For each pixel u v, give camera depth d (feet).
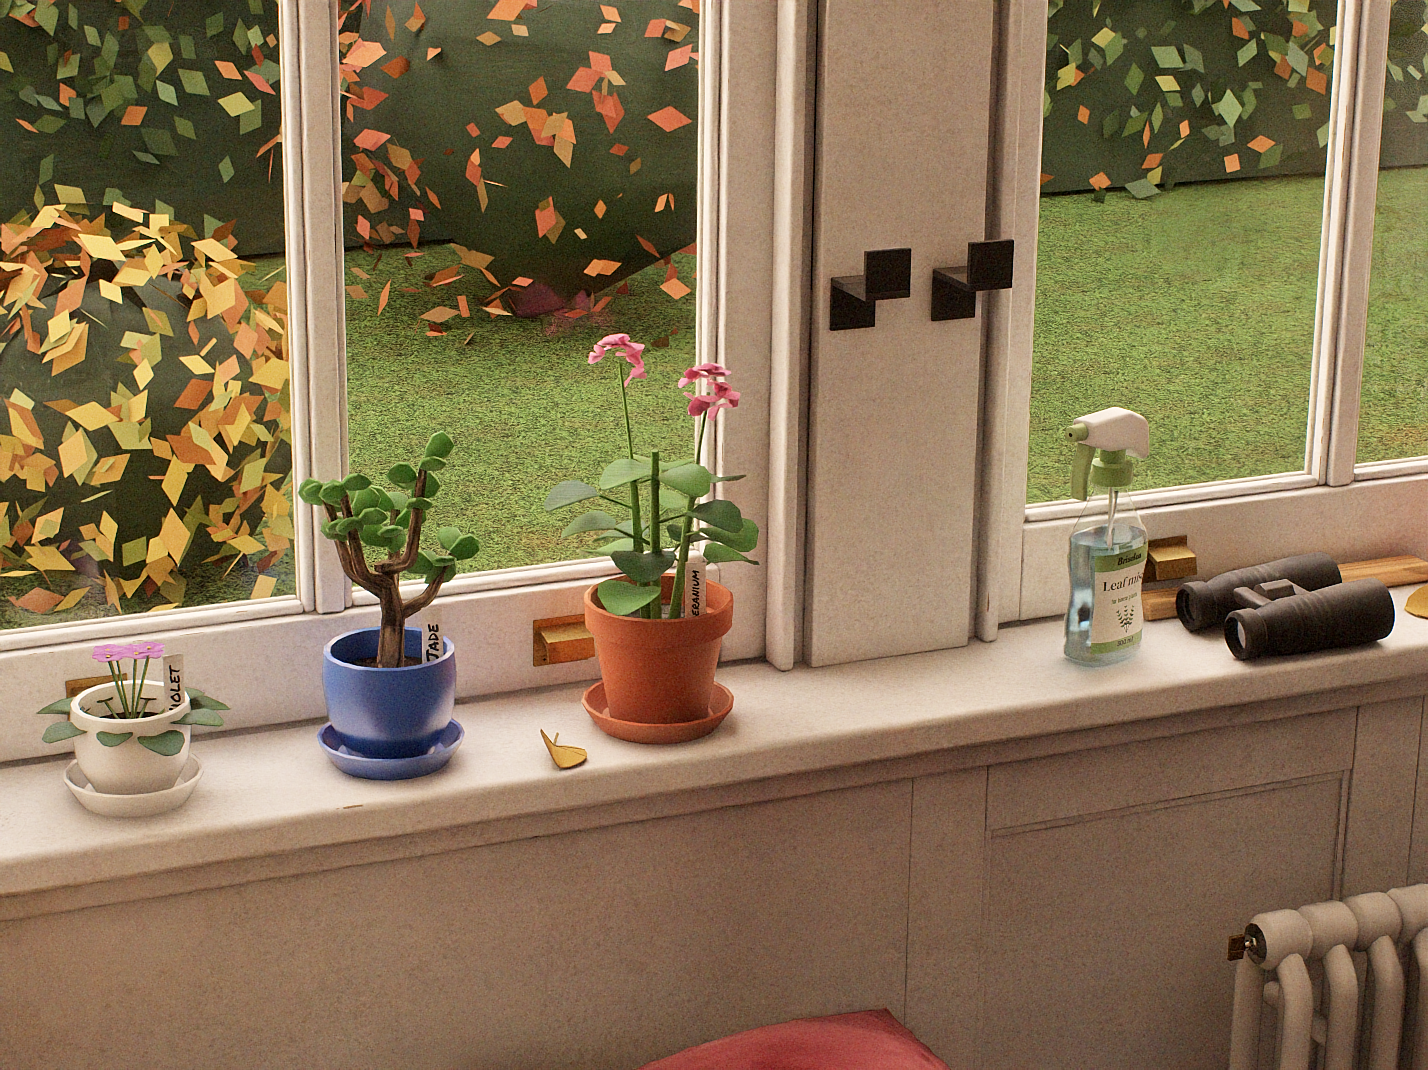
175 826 7.238
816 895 8.146
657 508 7.659
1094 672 8.321
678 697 7.767
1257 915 8.405
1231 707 8.470
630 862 7.883
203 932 7.450
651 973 8.007
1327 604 8.440
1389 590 9.017
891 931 8.279
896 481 8.260
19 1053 7.345
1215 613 8.588
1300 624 8.390
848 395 8.123
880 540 8.293
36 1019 7.337
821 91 7.858
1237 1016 8.590
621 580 7.962
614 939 7.931
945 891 8.313
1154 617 8.722
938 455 8.290
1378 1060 8.505
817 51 7.854
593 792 7.627
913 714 8.002
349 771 7.541
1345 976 8.378
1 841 7.139
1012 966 8.505
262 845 7.301
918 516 8.320
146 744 7.172
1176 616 8.754
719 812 7.948
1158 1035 8.791
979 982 8.462
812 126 7.917
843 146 7.904
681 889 7.969
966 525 8.391
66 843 7.133
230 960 7.501
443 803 7.465
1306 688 8.448
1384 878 8.941
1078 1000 8.635
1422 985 8.518
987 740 8.066
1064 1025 8.641
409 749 7.529
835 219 7.956
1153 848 8.586
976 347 8.240
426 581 7.543
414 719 7.481
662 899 7.955
